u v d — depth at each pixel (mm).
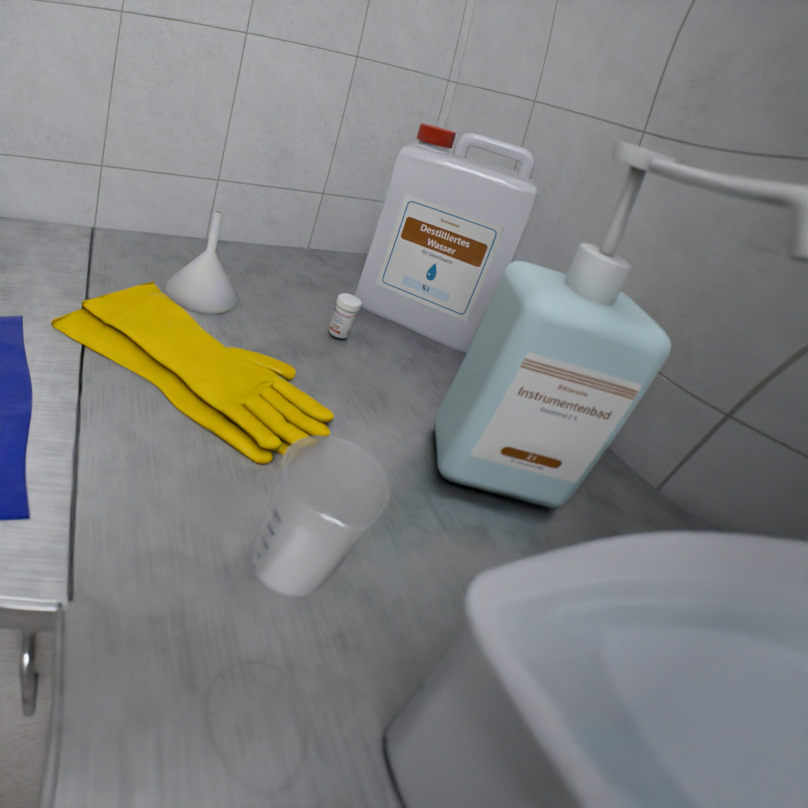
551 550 295
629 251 452
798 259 164
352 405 467
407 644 231
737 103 352
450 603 257
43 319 530
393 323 644
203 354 492
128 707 190
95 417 404
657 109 422
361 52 773
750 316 332
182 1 714
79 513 310
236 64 758
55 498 318
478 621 140
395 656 224
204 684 206
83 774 164
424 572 283
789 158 323
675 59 402
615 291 296
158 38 730
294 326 602
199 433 406
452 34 777
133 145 787
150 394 445
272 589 270
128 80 748
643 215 436
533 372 312
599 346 286
